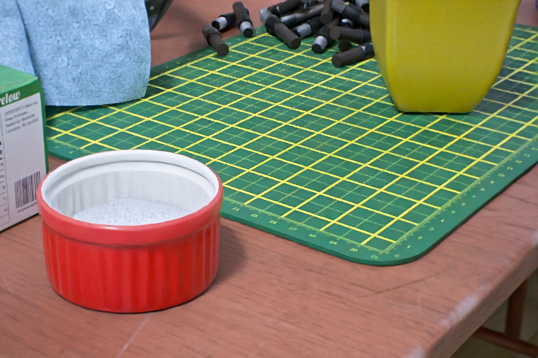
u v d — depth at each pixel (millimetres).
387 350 474
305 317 498
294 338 481
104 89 720
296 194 610
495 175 640
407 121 716
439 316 501
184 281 501
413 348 477
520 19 956
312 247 558
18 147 560
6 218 567
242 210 590
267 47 856
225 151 664
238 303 508
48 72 706
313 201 602
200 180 540
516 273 557
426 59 694
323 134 693
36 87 561
